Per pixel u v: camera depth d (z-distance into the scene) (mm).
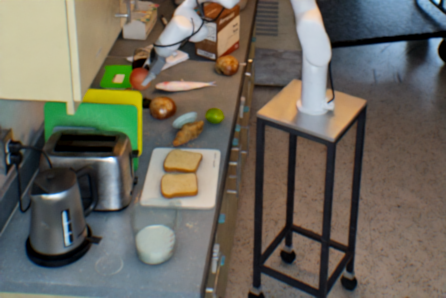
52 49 1814
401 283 3370
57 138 2425
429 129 4480
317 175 4051
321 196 3893
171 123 2800
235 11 3265
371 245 3578
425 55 5335
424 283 3375
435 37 5005
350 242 3229
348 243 3236
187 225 2297
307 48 2711
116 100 2542
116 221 2310
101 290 2083
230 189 3104
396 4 5399
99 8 1987
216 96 2981
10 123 2345
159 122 2805
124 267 2139
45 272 2122
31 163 2476
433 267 3464
